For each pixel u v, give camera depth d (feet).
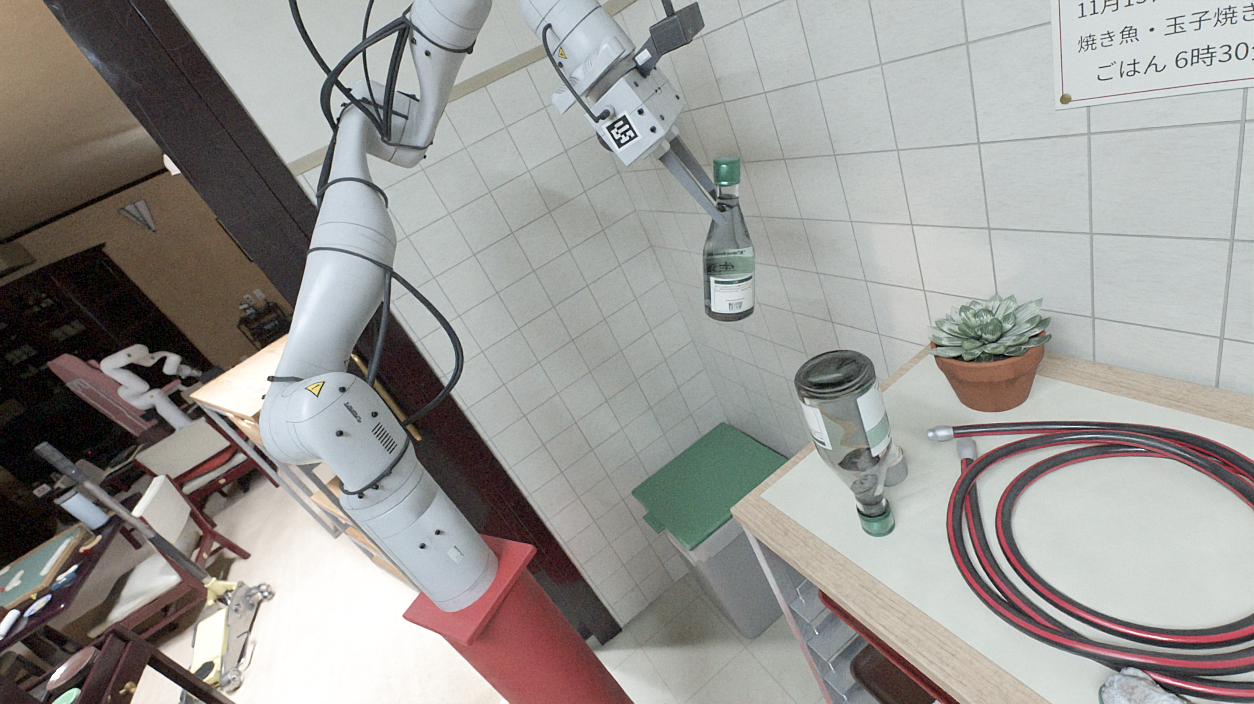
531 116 3.946
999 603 1.411
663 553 5.626
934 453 1.935
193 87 3.057
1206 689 1.129
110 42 2.981
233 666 7.512
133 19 2.881
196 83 3.048
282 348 8.032
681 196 3.783
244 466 11.992
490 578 2.286
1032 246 1.962
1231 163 1.415
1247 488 1.397
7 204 13.948
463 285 4.031
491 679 2.384
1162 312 1.743
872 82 2.108
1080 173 1.708
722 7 2.508
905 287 2.572
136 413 14.474
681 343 5.059
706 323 4.647
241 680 7.348
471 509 4.673
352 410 1.868
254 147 3.234
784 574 2.250
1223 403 1.660
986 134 1.871
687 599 5.584
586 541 5.138
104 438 17.214
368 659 6.727
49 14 6.670
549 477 4.779
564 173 4.162
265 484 12.791
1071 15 1.504
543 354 4.461
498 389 4.360
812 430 1.557
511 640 2.295
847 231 2.674
